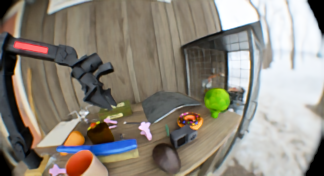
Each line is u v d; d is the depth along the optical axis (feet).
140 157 0.608
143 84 2.072
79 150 0.428
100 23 1.368
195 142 0.686
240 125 1.078
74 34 1.167
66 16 0.921
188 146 0.660
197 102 1.468
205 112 1.150
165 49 2.124
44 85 0.989
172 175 0.417
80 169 0.329
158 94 1.954
